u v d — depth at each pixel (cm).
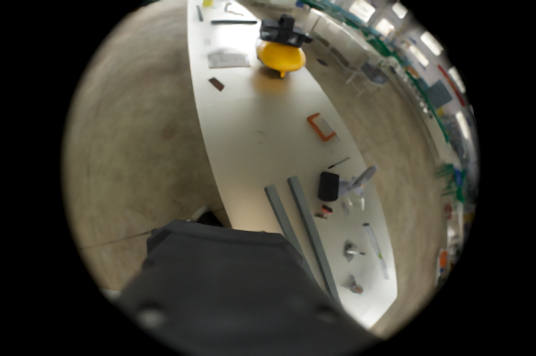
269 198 65.6
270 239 10.0
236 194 64.7
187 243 6.9
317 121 91.6
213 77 81.5
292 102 91.1
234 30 111.2
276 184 71.1
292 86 96.9
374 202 85.1
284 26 63.4
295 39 70.7
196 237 8.1
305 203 67.6
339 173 83.4
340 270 64.7
